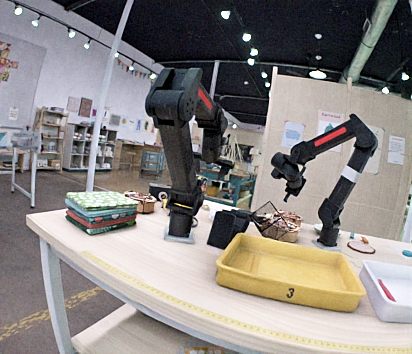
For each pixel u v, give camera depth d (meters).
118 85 6.734
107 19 4.921
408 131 1.855
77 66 5.125
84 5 4.121
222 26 4.955
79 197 0.536
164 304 0.316
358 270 0.496
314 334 0.263
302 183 0.882
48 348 0.710
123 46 6.430
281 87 2.416
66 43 4.567
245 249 0.579
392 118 1.931
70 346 0.557
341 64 5.311
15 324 0.745
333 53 4.881
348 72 4.234
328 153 2.241
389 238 1.951
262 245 0.566
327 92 2.218
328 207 0.660
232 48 6.146
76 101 5.392
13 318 0.777
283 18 4.048
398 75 4.534
